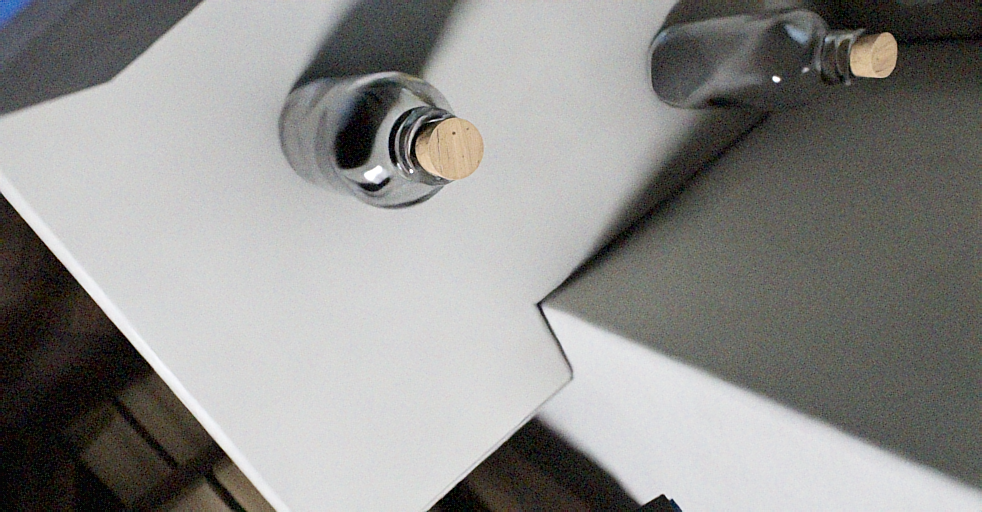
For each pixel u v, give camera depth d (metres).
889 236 0.256
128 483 0.914
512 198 0.301
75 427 0.871
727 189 0.334
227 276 0.249
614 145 0.323
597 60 0.310
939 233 0.246
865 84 0.358
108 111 0.222
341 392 0.279
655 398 0.283
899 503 0.193
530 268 0.313
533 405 0.328
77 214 0.223
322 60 0.252
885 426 0.193
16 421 0.963
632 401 0.305
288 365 0.266
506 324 0.312
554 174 0.310
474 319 0.303
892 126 0.315
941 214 0.253
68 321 0.972
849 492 0.210
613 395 0.319
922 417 0.191
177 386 0.249
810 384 0.217
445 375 0.301
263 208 0.251
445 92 0.277
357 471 0.289
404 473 0.300
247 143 0.244
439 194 0.284
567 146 0.311
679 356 0.254
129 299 0.235
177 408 0.927
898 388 0.202
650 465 0.336
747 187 0.327
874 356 0.215
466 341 0.303
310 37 0.248
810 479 0.224
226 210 0.245
